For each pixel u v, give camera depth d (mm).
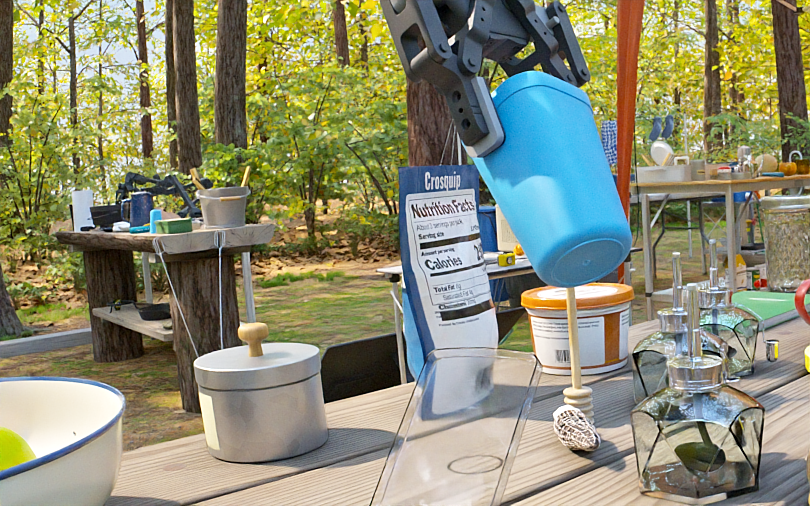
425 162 8415
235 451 504
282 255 10906
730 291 736
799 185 4370
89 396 418
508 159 422
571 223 399
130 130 47801
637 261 8577
